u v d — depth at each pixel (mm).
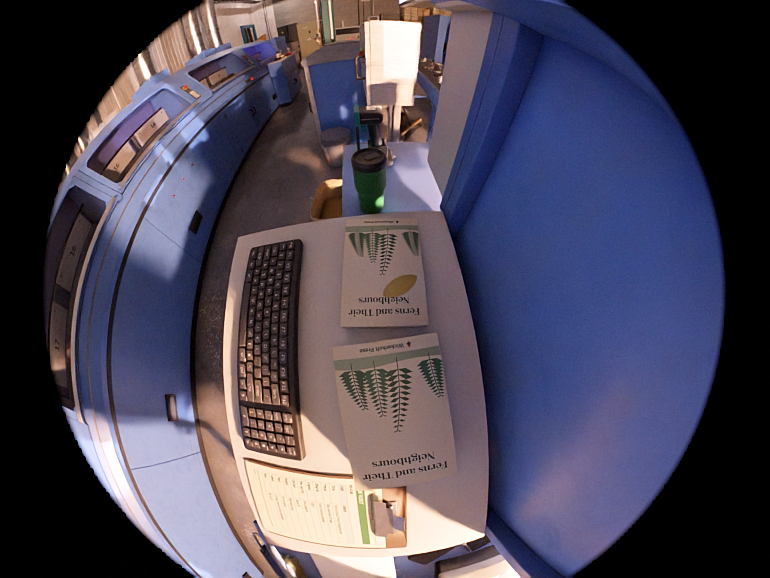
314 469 278
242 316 354
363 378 272
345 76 1151
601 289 133
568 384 175
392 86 680
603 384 119
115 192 376
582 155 116
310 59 904
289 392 311
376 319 358
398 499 256
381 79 638
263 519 209
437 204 573
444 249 429
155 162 657
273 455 269
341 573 169
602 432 100
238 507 771
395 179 608
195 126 934
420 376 274
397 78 636
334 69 1061
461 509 241
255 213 1692
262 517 211
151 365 709
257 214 1686
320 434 304
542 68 92
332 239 434
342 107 1471
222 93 1105
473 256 434
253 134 2032
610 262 118
